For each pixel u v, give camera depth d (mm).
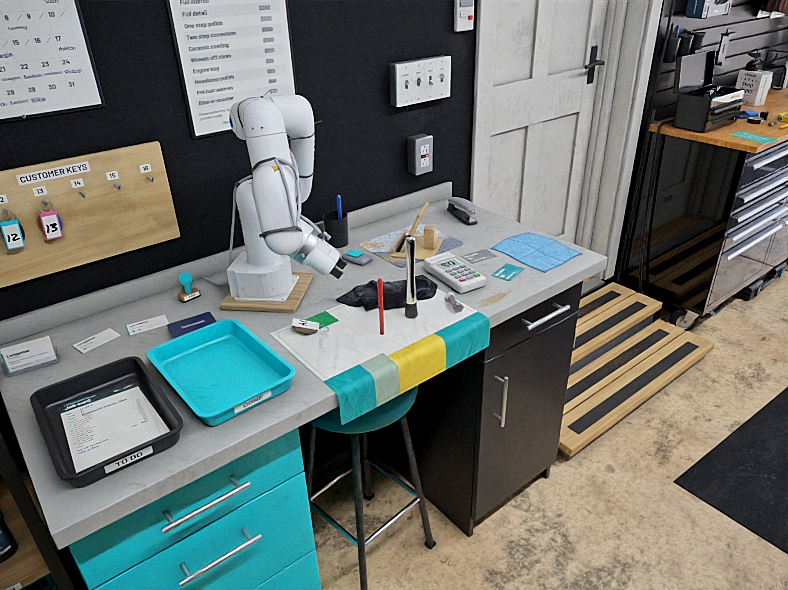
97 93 1273
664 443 2266
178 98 1387
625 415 2381
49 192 1279
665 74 2609
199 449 1040
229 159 1522
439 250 1693
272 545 1306
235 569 1261
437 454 1905
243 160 1546
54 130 1255
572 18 2359
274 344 1311
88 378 1174
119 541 1047
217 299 1487
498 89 2233
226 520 1190
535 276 1551
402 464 2124
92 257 1386
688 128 2531
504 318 1434
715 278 2670
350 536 1672
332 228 1690
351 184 1793
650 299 2837
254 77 1474
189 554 1163
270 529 1282
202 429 1083
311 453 1687
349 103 1681
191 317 1386
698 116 2481
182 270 1539
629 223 2852
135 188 1388
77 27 1205
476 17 1850
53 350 1268
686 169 2578
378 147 1804
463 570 1826
